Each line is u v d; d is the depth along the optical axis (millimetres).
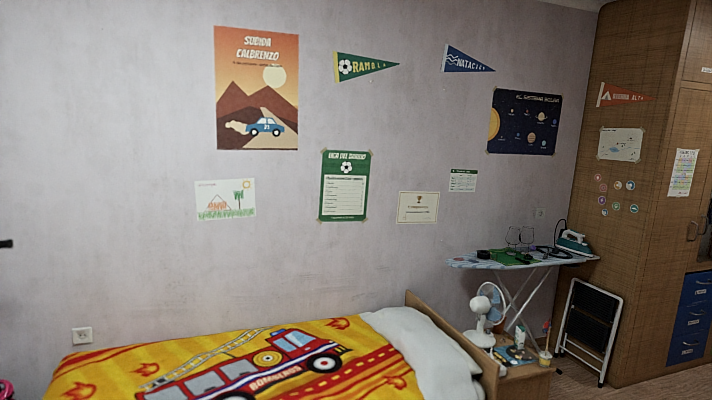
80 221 1979
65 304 2025
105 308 2095
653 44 2560
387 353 2167
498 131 2781
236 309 2349
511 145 2844
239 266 2308
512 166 2885
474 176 2780
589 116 2977
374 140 2461
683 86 2486
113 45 1892
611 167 2830
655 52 2550
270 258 2365
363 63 2342
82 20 1832
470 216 2834
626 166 2733
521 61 2741
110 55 1895
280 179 2298
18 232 1896
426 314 2497
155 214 2096
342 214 2476
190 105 2058
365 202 2518
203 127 2100
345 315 2621
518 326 2267
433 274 2814
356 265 2580
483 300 2264
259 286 2373
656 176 2559
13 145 1827
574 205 3108
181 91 2031
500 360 2148
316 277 2495
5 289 1921
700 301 3004
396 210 2610
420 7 2405
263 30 2115
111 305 2103
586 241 3020
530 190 2988
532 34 2731
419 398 1844
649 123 2592
